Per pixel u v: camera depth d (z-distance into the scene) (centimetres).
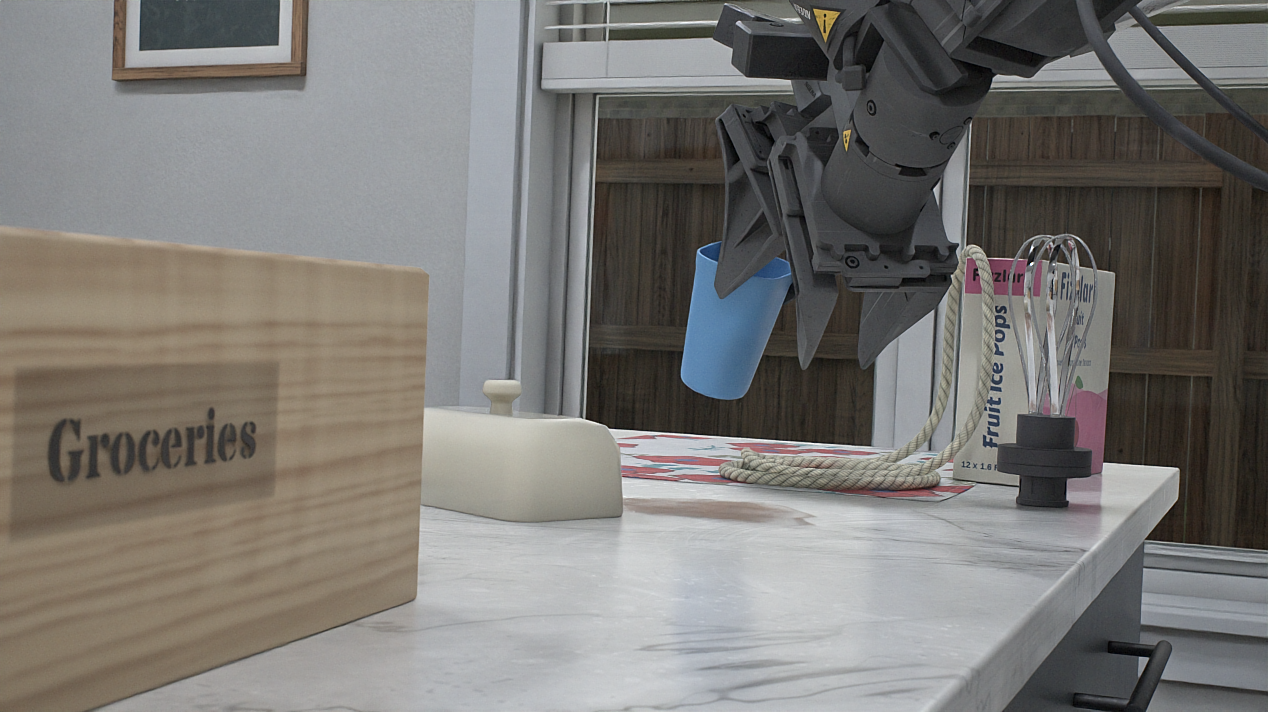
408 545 64.0
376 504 61.2
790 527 93.7
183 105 324.6
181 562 49.2
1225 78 254.7
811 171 90.5
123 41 327.8
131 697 47.2
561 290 306.1
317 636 57.1
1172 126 58.7
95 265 44.6
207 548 50.5
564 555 79.0
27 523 42.4
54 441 43.2
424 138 304.6
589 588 69.6
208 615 50.7
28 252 42.0
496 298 297.0
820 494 113.0
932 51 81.6
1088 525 101.0
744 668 54.7
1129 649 122.2
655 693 50.5
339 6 311.3
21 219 339.8
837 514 101.3
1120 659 132.7
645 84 290.5
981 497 115.6
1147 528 120.5
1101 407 139.6
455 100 302.2
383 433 61.5
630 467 126.8
